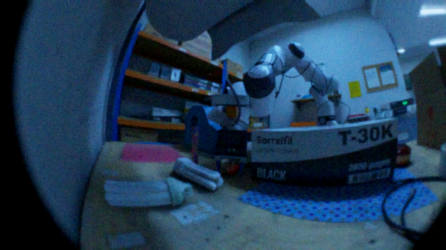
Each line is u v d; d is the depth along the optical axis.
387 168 0.120
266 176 0.255
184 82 1.241
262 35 2.902
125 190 0.092
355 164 0.166
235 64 1.956
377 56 1.355
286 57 0.677
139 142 0.725
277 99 2.417
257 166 0.272
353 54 1.648
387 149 0.133
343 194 0.137
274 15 0.313
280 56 0.581
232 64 1.898
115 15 0.190
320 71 0.736
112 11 0.157
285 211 0.135
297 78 2.247
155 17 0.279
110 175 0.136
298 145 0.240
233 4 0.262
